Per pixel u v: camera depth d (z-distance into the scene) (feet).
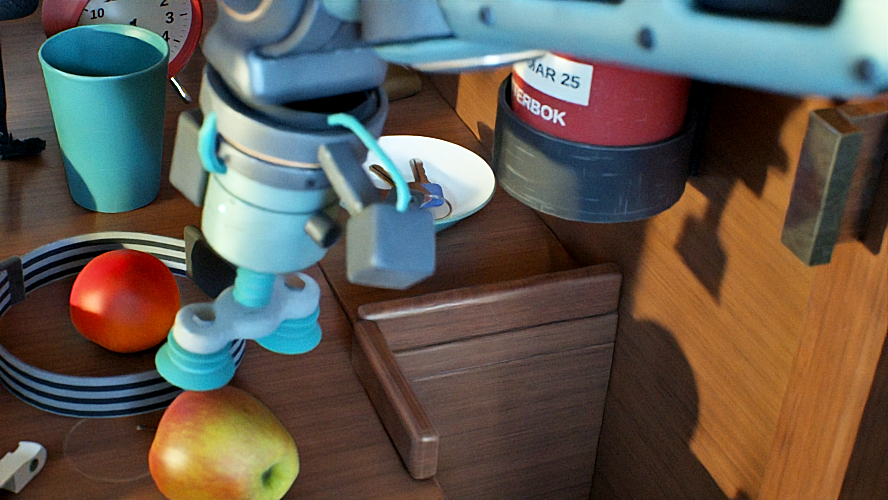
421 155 3.016
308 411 2.372
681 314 2.445
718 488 2.415
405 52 1.387
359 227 1.581
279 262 1.807
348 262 1.596
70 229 2.793
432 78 3.433
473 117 3.219
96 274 2.399
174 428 2.054
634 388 2.658
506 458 2.767
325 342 2.535
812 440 2.054
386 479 2.244
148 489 2.192
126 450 2.264
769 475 2.179
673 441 2.543
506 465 2.778
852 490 2.043
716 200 2.280
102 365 2.442
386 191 2.884
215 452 2.030
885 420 1.980
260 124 1.655
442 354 2.556
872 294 1.869
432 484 2.241
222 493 2.042
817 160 1.750
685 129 2.180
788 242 1.836
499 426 2.711
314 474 2.244
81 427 2.304
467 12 1.279
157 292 2.408
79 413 2.313
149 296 2.397
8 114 3.171
